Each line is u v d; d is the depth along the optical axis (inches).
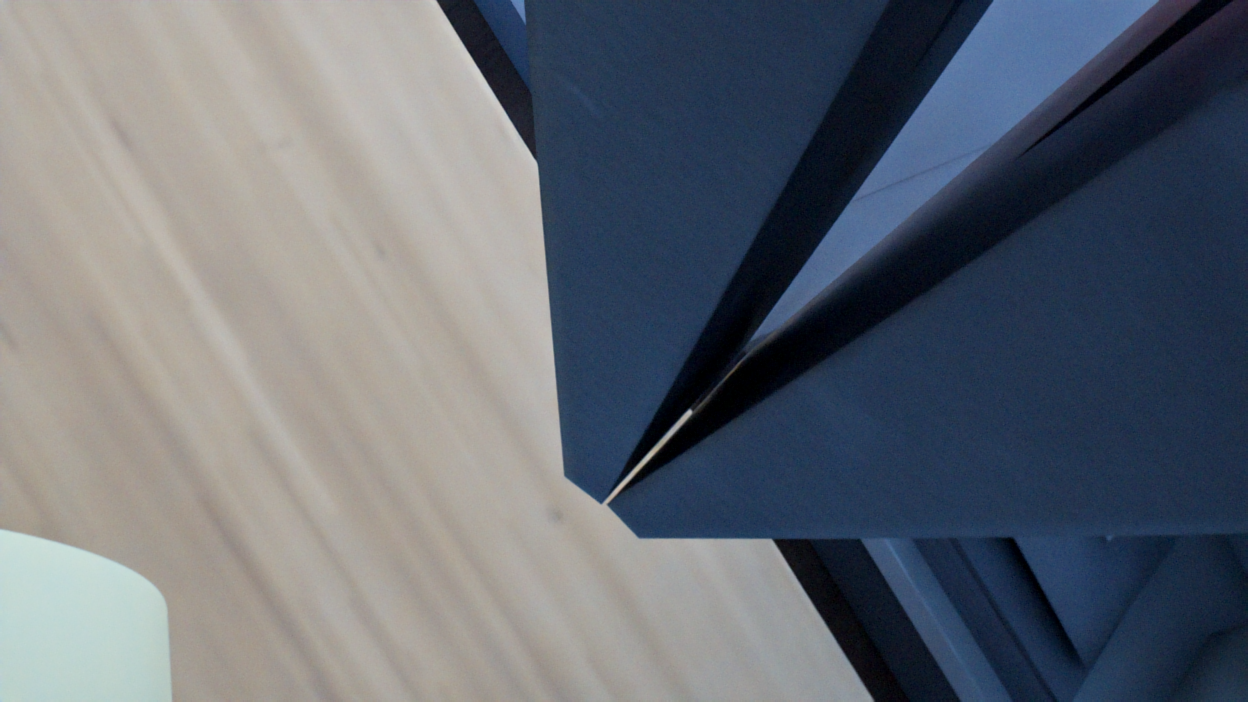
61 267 8.18
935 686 67.00
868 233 58.78
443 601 8.81
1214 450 2.30
